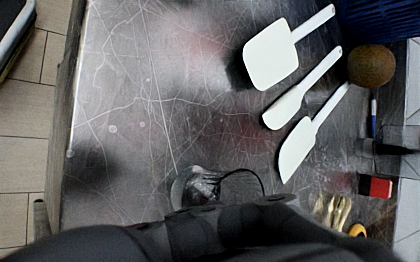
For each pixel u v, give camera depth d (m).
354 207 0.479
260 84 0.239
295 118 0.313
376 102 0.541
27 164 0.807
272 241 0.068
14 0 0.562
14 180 0.782
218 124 0.227
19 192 0.794
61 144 0.160
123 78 0.167
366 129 0.501
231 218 0.088
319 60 0.349
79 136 0.150
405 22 0.350
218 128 0.227
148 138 0.182
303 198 0.338
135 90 0.173
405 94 0.502
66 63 0.553
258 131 0.265
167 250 0.070
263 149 0.273
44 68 0.824
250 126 0.256
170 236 0.078
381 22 0.365
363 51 0.346
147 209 0.184
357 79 0.363
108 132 0.162
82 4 0.154
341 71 0.402
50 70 0.837
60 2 0.839
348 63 0.368
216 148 0.227
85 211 0.155
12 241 0.781
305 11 0.319
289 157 0.294
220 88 0.226
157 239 0.068
